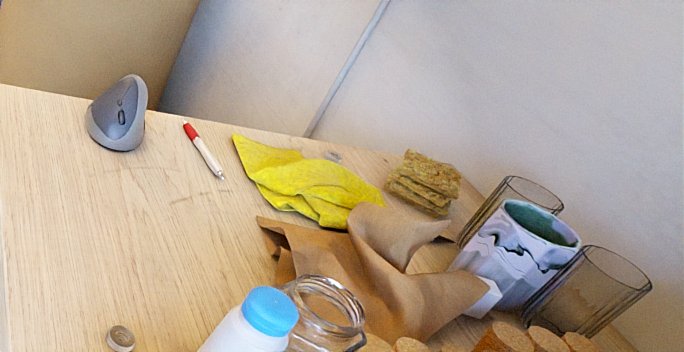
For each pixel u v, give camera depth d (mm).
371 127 1207
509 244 688
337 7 1357
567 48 865
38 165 741
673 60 742
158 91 1938
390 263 692
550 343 621
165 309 602
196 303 619
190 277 647
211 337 509
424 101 1092
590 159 816
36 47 1798
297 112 1444
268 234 736
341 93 1305
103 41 1723
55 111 849
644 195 751
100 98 826
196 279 647
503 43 960
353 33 1295
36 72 1832
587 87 832
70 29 1723
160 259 658
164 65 1859
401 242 674
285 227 755
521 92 921
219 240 708
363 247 685
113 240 665
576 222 821
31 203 682
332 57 1350
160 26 1732
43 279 596
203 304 620
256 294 475
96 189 730
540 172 877
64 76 1800
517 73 931
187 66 2062
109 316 578
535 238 670
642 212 751
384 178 918
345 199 774
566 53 865
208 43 1937
